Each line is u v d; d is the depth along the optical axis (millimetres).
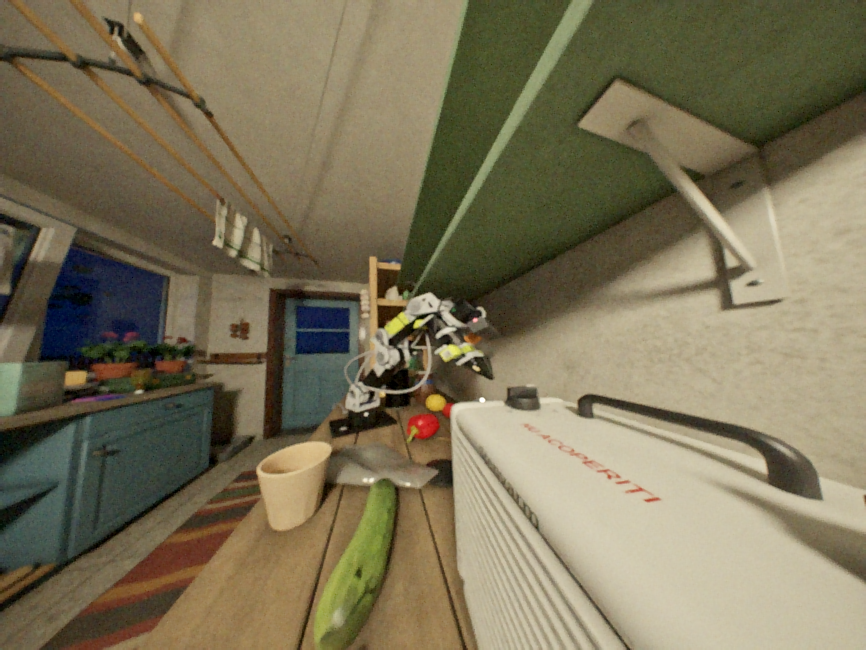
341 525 241
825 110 130
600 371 270
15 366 640
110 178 853
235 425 1797
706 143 147
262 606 165
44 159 766
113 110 618
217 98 594
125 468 878
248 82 560
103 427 808
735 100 124
